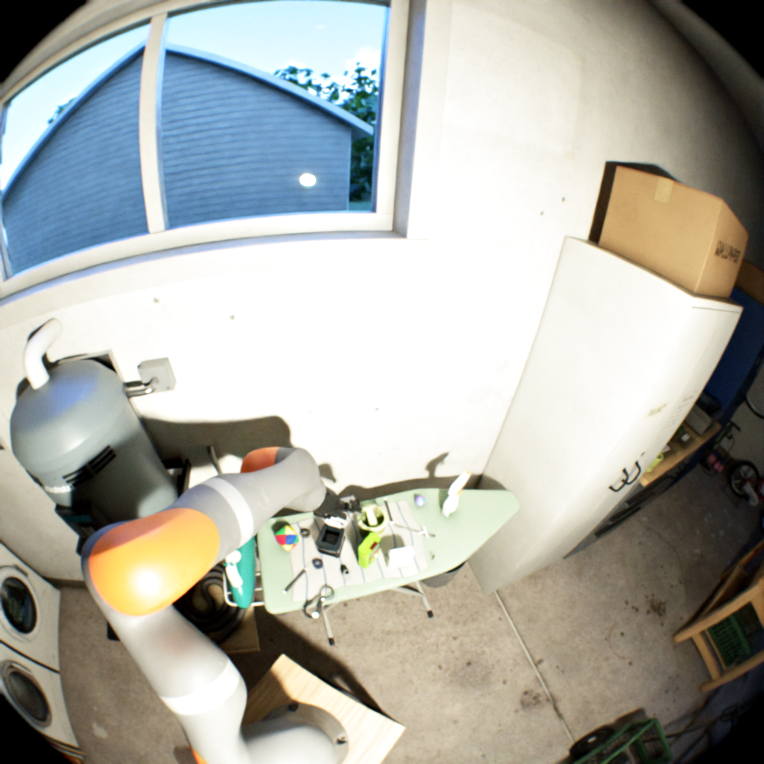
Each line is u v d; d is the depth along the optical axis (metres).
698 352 0.692
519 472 1.254
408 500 1.156
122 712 0.731
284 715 0.495
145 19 0.242
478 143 0.627
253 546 0.947
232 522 0.464
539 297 0.974
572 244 0.830
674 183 0.507
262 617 1.434
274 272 0.693
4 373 0.525
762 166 0.814
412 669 1.276
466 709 1.086
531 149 0.660
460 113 0.571
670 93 0.547
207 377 0.795
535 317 1.023
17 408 0.413
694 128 0.650
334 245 0.687
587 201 0.795
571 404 0.950
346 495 1.306
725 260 0.548
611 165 0.729
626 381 0.739
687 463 1.845
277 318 0.764
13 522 0.805
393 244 0.726
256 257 0.648
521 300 0.960
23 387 0.579
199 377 0.786
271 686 0.623
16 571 0.799
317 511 0.771
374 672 1.257
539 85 0.543
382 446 1.178
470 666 1.281
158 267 0.580
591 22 0.386
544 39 0.448
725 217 0.441
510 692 1.140
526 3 0.365
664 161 0.745
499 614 1.516
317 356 0.866
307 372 0.887
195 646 0.312
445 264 0.811
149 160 0.510
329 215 0.739
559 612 1.491
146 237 0.613
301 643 1.349
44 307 0.501
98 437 0.489
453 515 1.111
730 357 1.437
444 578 1.526
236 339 0.761
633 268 0.654
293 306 0.759
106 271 0.534
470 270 0.843
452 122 0.582
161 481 0.714
